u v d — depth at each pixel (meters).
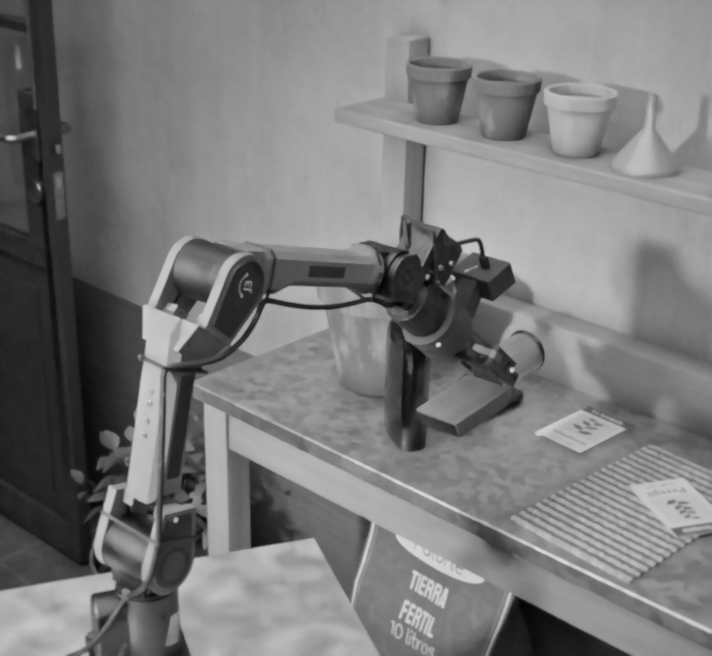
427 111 1.849
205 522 2.411
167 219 2.606
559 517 1.567
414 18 2.005
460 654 1.932
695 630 1.380
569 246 1.921
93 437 3.058
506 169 1.963
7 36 2.827
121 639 1.252
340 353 1.871
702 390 1.763
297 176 2.297
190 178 2.515
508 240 1.999
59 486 2.902
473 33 1.933
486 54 1.927
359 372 1.861
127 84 2.571
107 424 2.996
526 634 1.970
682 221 1.774
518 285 2.011
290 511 2.594
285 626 1.339
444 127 1.846
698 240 1.765
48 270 2.644
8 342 2.862
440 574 1.977
